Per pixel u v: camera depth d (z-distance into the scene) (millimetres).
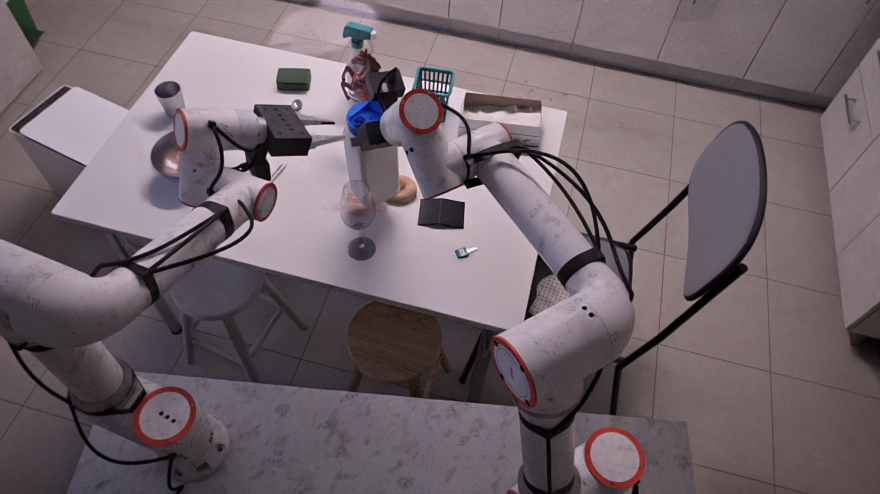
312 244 1552
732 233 1361
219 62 1906
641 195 2655
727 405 2149
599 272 987
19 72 2774
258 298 2120
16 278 881
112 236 1708
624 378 2188
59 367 1056
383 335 1746
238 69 1892
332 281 1496
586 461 1196
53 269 904
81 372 1090
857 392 2198
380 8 3200
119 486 1330
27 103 2788
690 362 2233
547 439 987
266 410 1437
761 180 1352
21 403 2038
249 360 1953
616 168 2734
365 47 3103
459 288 1502
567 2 2838
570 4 2842
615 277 987
